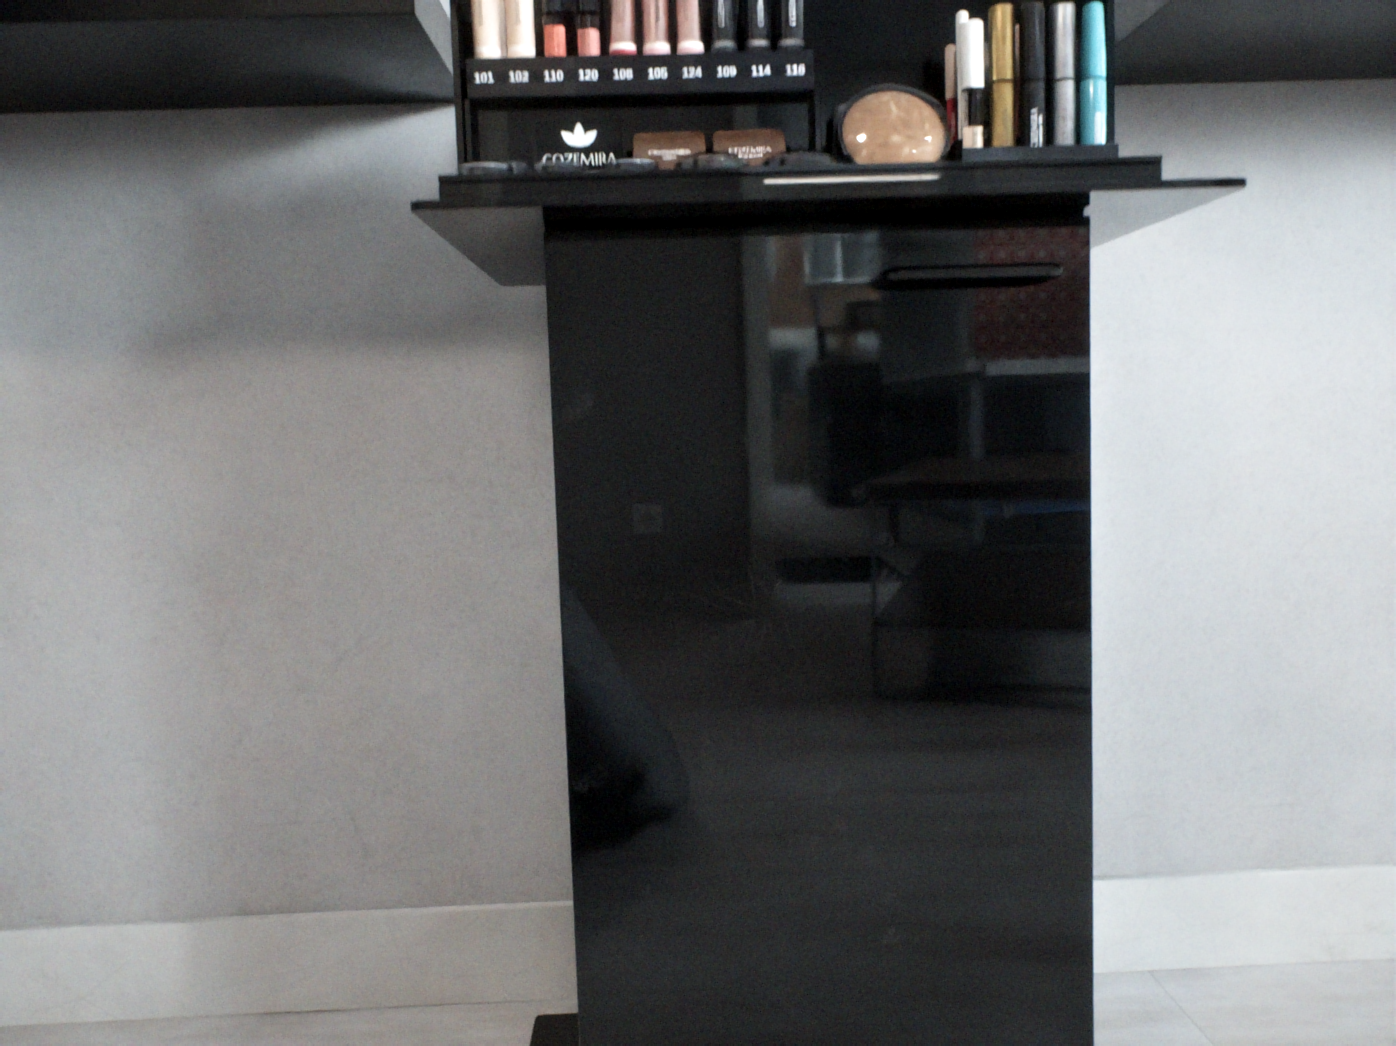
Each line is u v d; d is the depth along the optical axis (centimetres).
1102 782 120.5
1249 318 116.9
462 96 82.9
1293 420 117.9
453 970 118.6
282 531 115.5
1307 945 121.4
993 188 70.0
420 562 116.2
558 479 77.4
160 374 113.8
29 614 115.3
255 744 117.2
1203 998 115.3
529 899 119.5
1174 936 120.9
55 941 117.0
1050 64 82.8
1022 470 78.4
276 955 117.9
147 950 117.4
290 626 116.3
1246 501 118.5
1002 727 79.9
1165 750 120.4
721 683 79.0
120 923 117.5
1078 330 77.8
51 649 115.7
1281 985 117.3
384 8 87.6
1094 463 117.6
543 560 116.6
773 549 78.3
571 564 78.0
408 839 118.5
